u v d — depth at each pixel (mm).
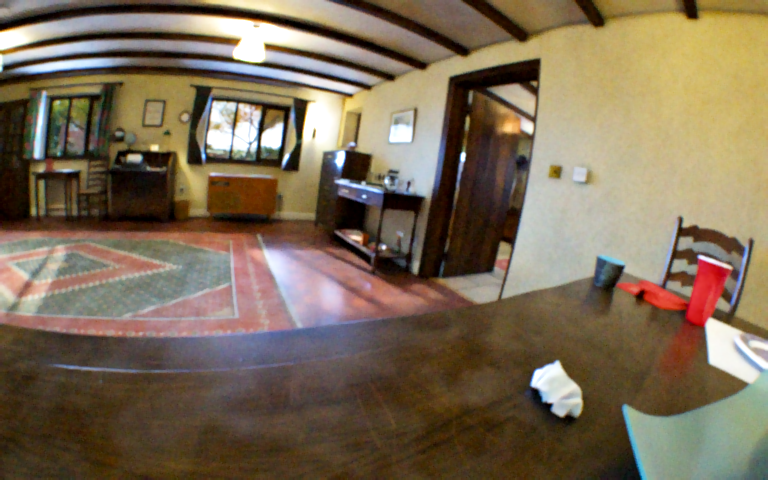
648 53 905
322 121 4574
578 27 1263
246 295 1849
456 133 2546
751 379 150
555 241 1606
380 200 2599
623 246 1203
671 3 620
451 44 2077
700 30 566
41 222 2151
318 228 4406
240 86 3734
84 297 1200
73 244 1863
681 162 876
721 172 679
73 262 1545
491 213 3047
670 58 795
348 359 248
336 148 4839
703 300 357
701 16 521
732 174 624
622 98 1125
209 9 1576
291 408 176
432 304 2218
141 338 197
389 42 2307
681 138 856
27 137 1852
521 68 1743
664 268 888
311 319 1721
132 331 1115
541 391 206
